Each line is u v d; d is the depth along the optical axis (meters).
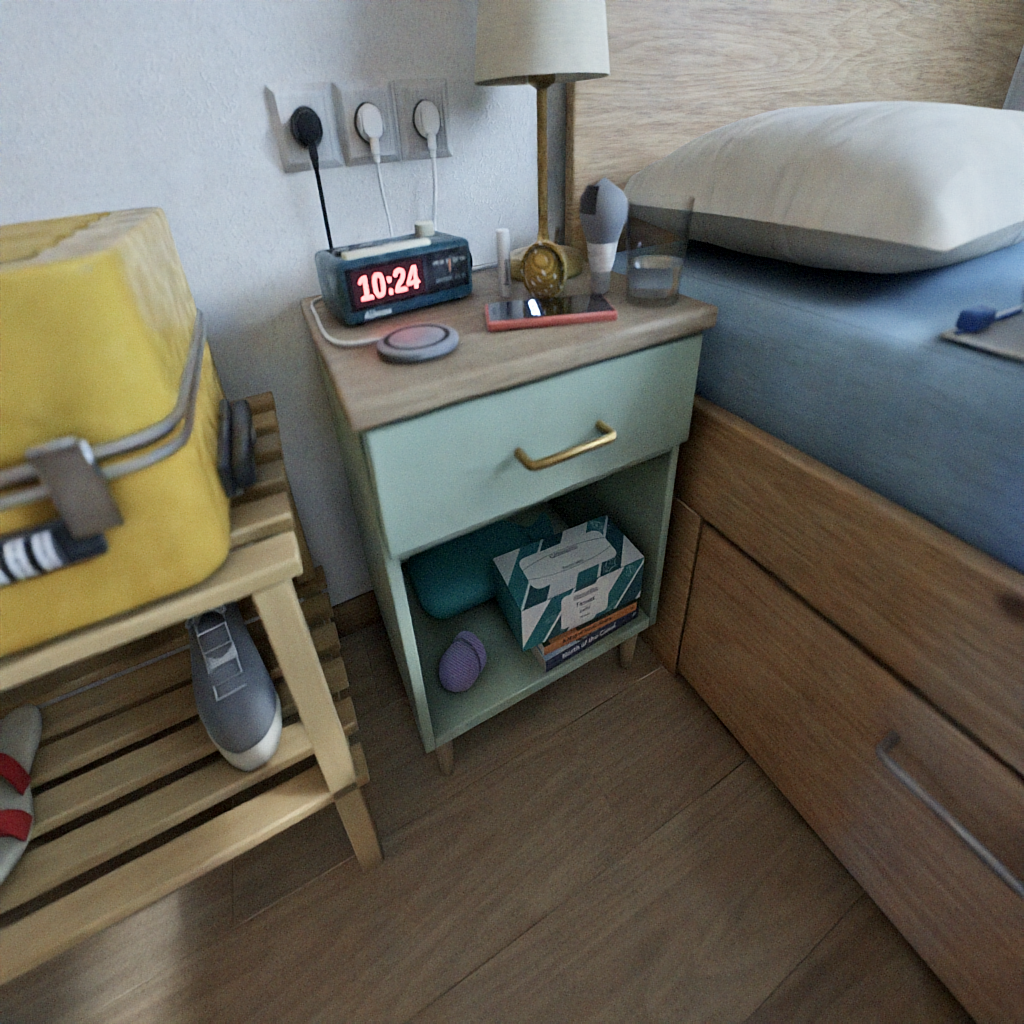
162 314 0.402
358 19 0.611
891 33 0.986
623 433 0.585
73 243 0.343
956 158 0.479
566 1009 0.554
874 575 0.495
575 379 0.517
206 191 0.608
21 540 0.320
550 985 0.570
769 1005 0.546
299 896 0.650
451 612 0.812
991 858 0.423
